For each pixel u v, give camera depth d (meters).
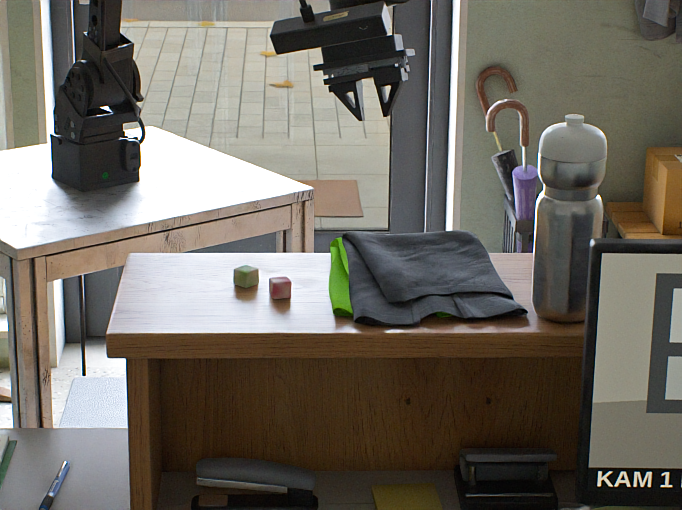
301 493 1.995
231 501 2.008
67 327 4.506
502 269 2.071
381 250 2.039
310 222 2.448
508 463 2.046
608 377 1.766
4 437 2.160
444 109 4.351
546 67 4.157
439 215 4.442
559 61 4.153
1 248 2.196
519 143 4.216
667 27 4.077
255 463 1.994
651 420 1.782
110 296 4.513
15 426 2.265
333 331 1.867
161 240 2.297
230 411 2.077
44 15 4.126
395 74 1.867
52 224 2.260
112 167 2.426
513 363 2.069
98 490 2.049
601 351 1.757
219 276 2.035
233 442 2.090
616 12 4.119
